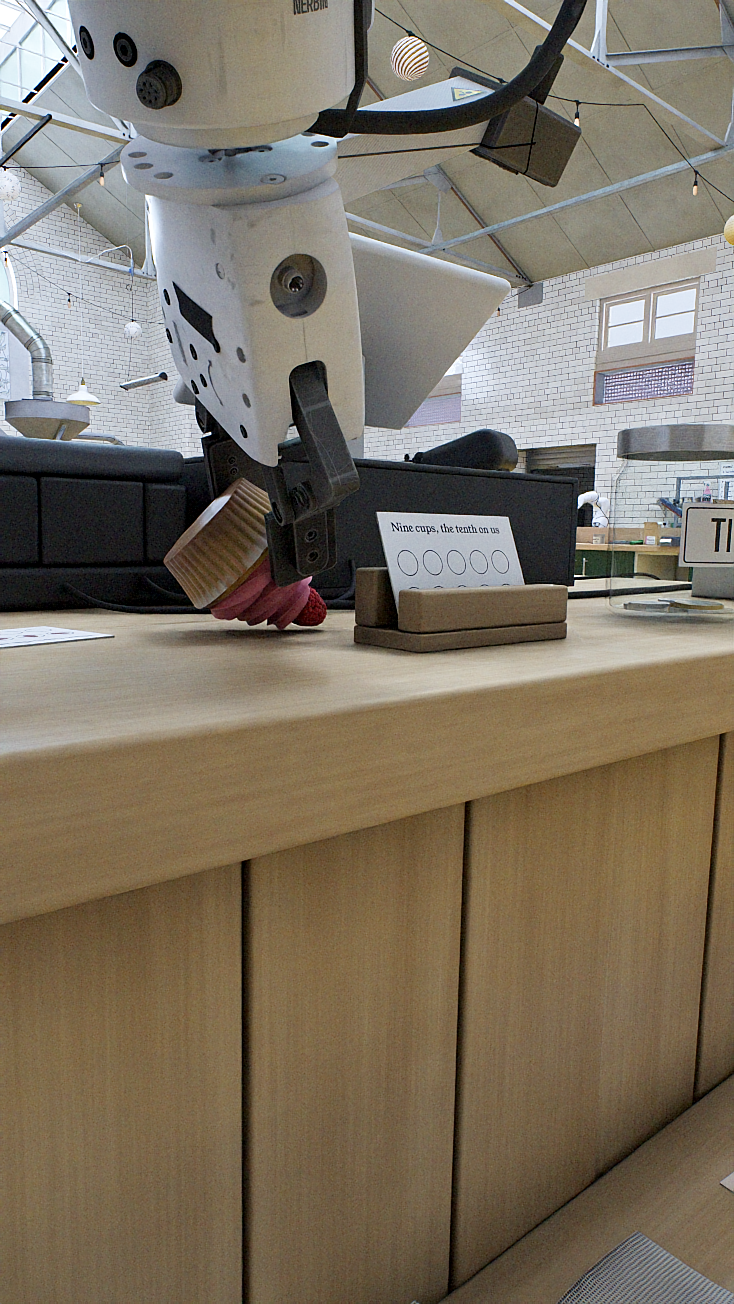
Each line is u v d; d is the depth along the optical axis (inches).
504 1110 14.31
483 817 13.11
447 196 483.48
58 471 20.29
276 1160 11.34
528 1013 14.43
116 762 8.18
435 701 10.86
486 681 11.68
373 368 29.81
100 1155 9.76
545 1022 14.78
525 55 384.37
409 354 29.91
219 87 9.85
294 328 11.92
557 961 14.80
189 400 27.65
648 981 17.17
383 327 28.22
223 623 18.34
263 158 11.61
